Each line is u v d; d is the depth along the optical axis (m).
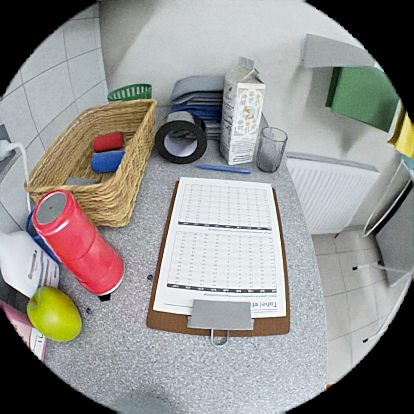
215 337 0.258
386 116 0.496
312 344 0.232
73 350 0.216
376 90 0.433
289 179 0.484
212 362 0.230
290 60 0.584
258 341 0.250
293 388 0.181
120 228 0.389
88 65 0.513
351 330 0.871
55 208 0.200
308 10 0.385
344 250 1.308
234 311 0.277
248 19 0.478
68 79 0.433
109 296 0.294
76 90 0.493
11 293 0.254
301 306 0.282
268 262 0.338
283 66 0.611
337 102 0.523
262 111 0.778
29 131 0.330
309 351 0.224
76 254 0.221
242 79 0.350
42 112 0.363
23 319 0.175
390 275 1.001
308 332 0.248
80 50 0.432
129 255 0.351
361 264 1.204
